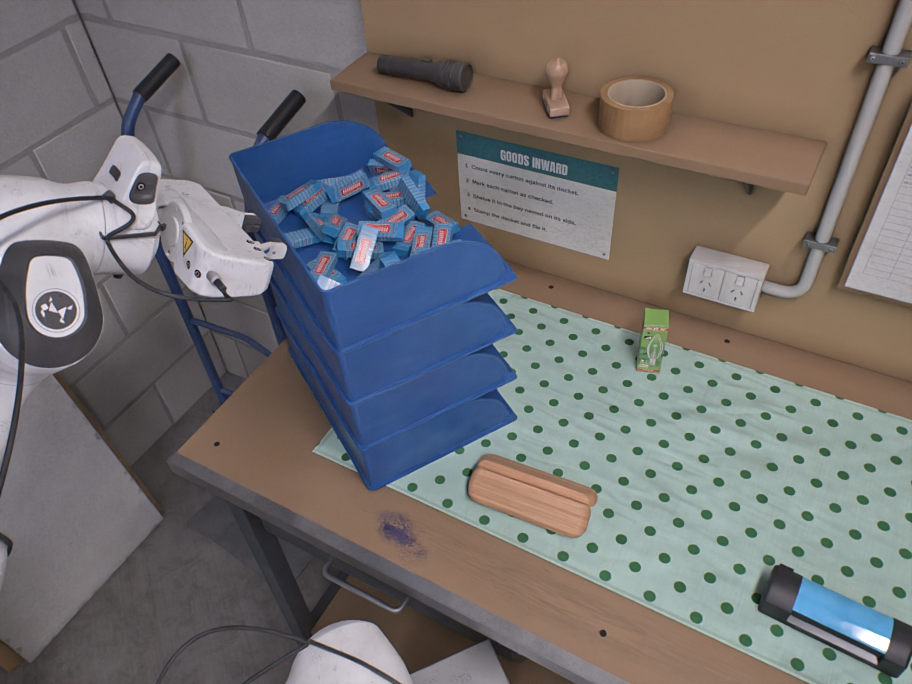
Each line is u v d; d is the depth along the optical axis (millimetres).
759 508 1057
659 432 1159
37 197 656
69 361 660
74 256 659
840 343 1214
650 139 1046
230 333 1781
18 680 1872
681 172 1156
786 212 1113
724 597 971
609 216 1278
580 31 1090
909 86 926
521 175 1315
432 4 1183
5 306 624
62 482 1873
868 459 1101
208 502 2184
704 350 1274
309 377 1253
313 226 1049
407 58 1210
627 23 1048
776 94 1010
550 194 1310
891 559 992
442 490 1112
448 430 1125
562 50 1123
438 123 1333
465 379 1069
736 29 982
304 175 1139
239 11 1457
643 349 1211
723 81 1034
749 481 1088
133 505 2064
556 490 1053
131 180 689
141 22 1618
